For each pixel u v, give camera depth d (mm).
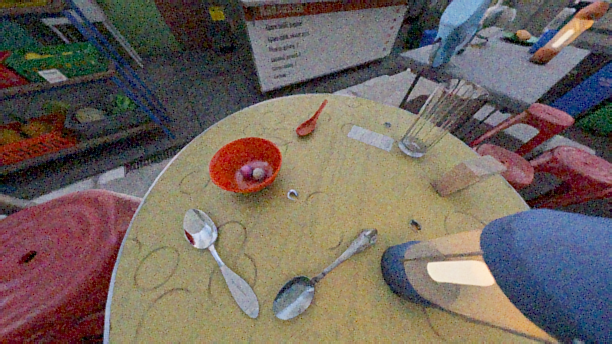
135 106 1228
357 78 2260
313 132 394
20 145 968
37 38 1625
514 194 305
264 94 1814
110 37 2143
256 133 385
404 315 195
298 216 265
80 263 253
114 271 211
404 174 325
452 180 268
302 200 283
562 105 1726
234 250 231
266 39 1405
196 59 2471
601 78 1489
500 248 87
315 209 273
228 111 1681
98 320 289
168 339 176
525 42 907
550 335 74
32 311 216
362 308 197
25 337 216
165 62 2367
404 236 251
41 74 827
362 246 232
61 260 254
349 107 467
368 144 375
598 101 1556
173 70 2217
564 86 1663
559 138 1595
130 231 242
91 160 1236
